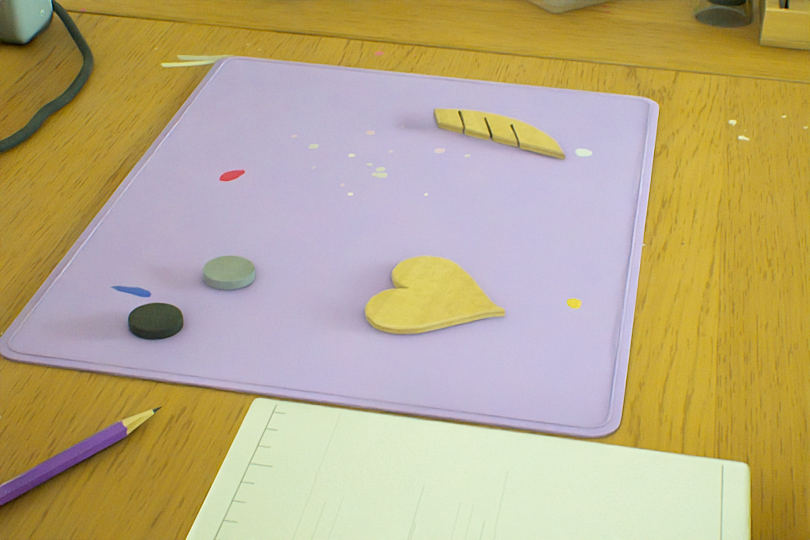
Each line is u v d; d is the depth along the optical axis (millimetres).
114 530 585
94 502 599
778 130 916
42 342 693
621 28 1052
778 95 960
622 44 1027
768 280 762
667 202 831
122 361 681
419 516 489
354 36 1028
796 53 1021
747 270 770
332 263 761
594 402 664
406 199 822
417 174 848
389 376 677
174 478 614
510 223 802
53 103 905
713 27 1058
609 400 666
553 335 710
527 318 722
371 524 485
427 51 1006
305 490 499
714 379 685
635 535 484
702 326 724
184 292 733
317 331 707
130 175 837
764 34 1026
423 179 843
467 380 676
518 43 1023
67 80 949
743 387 681
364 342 700
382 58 994
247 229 789
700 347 708
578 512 493
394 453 517
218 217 799
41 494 603
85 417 647
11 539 579
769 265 775
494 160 866
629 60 1003
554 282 751
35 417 646
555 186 840
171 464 621
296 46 1007
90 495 603
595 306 733
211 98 928
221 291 735
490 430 530
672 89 964
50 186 827
